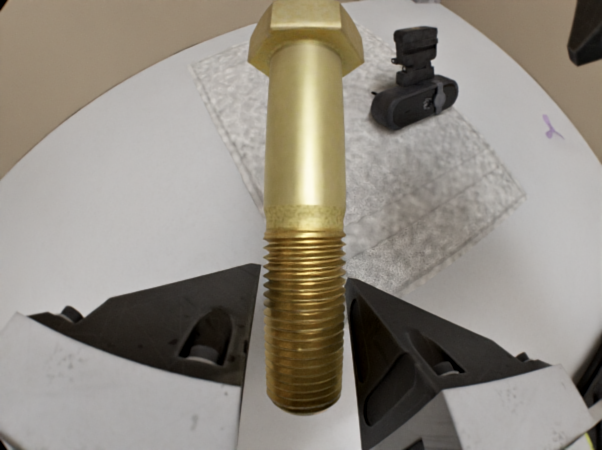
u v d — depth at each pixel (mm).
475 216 245
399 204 249
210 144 279
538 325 207
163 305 51
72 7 180
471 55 356
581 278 221
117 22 245
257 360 205
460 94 314
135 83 327
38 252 233
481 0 341
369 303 77
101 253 235
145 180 265
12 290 213
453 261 229
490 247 238
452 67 337
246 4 333
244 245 240
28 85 216
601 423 108
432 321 69
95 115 308
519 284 224
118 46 278
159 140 283
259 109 291
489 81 332
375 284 223
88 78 286
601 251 232
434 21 393
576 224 247
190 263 234
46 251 234
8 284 216
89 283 224
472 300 220
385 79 312
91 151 283
